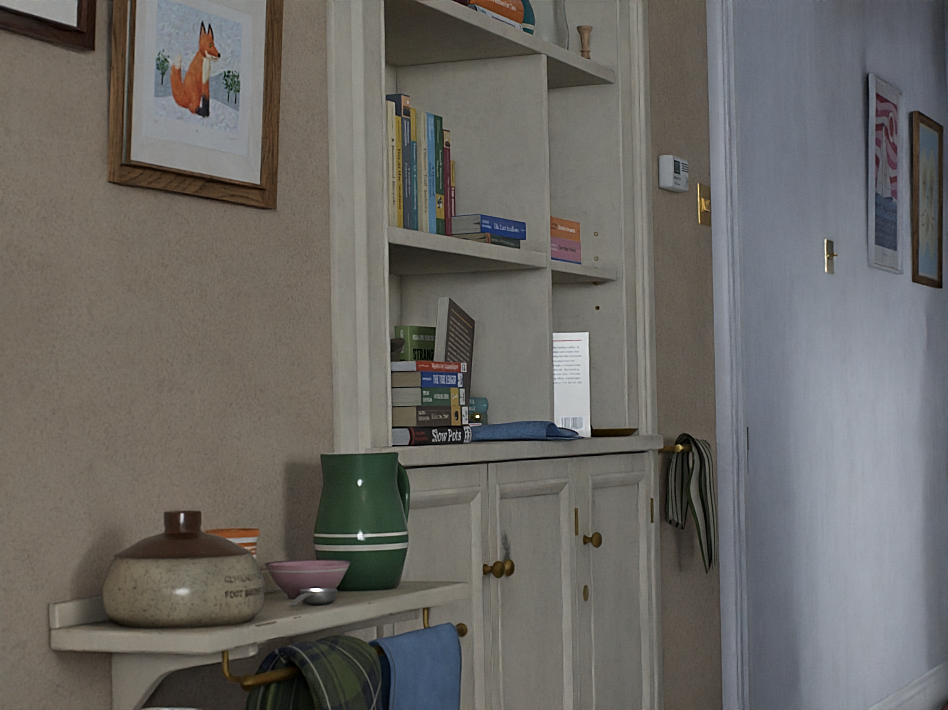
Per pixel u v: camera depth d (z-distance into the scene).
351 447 3.149
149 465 2.654
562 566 3.917
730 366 4.928
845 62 6.183
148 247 2.667
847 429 6.064
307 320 3.059
